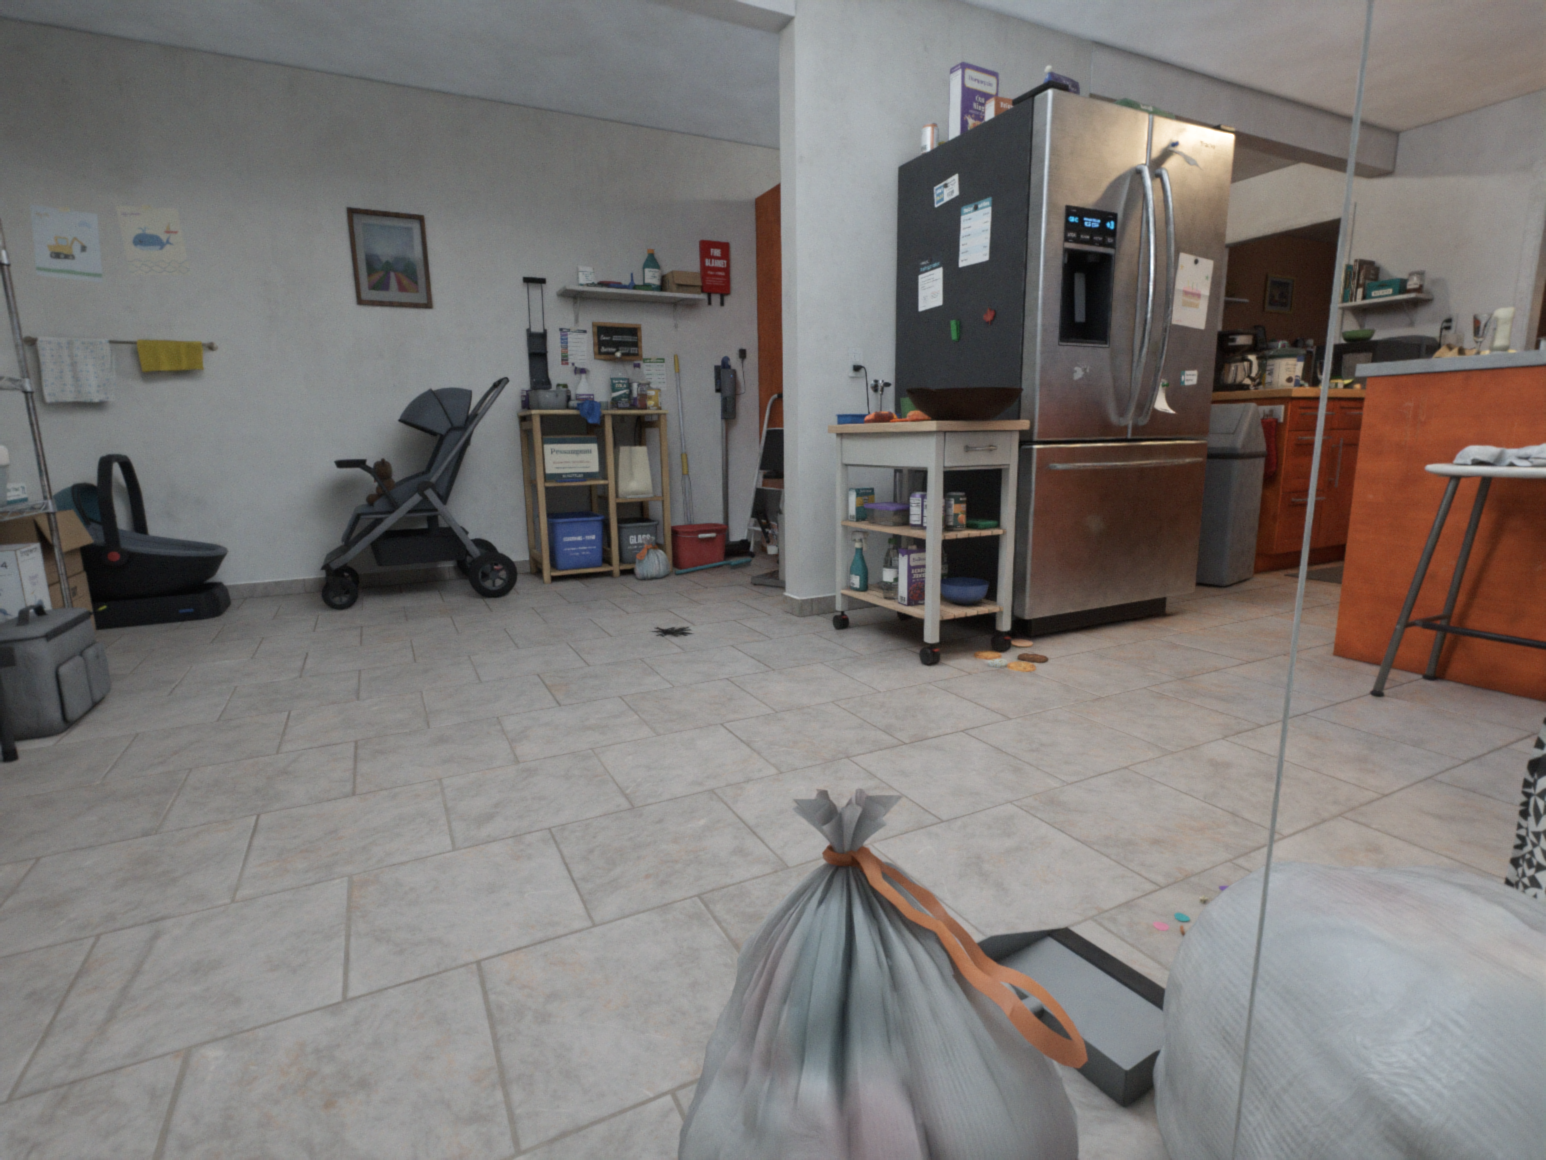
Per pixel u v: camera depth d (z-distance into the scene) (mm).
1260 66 3647
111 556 3075
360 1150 810
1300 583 347
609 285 4114
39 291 3236
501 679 2407
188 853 1407
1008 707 2083
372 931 1173
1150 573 2911
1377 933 594
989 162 2598
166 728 2034
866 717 2027
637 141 4233
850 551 3232
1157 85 3589
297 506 3778
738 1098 639
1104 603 2820
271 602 3635
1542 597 2038
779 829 1457
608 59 3475
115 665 2627
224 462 3617
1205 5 3114
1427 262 4449
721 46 3376
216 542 3652
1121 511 2784
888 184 3041
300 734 1975
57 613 2143
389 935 1163
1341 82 3831
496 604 3506
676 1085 885
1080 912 1191
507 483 4206
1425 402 2222
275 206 3553
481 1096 875
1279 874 722
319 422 3764
